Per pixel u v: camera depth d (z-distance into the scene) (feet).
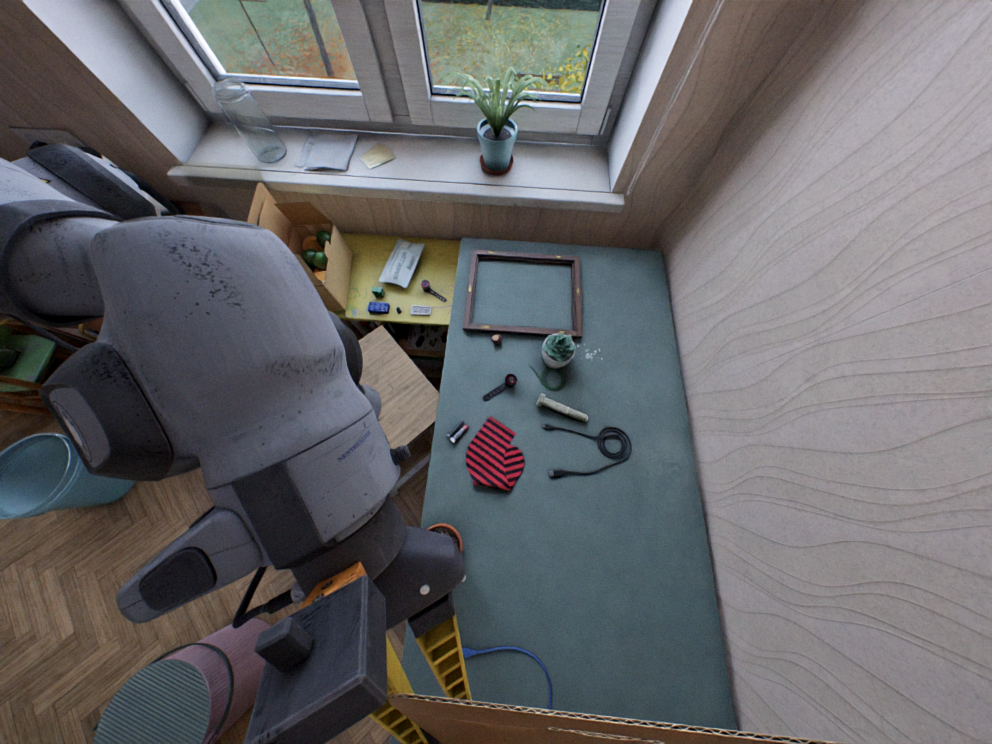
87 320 0.927
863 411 1.406
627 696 1.927
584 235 3.522
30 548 4.295
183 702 2.923
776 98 2.002
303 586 0.546
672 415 2.574
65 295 0.825
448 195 2.974
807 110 1.783
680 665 1.985
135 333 0.432
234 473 0.456
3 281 0.723
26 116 2.697
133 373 0.484
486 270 3.080
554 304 2.948
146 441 0.490
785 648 1.685
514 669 1.967
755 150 2.146
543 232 3.524
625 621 2.064
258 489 0.455
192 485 4.613
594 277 3.066
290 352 0.490
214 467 0.463
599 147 3.203
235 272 0.462
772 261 1.944
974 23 1.147
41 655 3.880
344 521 0.504
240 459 0.457
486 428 2.503
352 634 0.404
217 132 3.213
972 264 1.109
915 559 1.202
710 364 2.446
